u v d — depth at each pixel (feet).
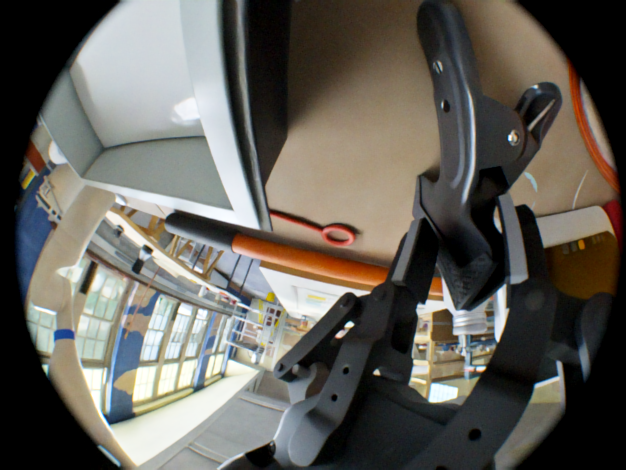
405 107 0.233
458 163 0.174
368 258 0.734
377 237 0.589
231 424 5.415
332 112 0.277
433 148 0.281
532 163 0.184
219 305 15.285
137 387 4.259
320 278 1.643
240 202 0.200
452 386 13.011
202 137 0.304
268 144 0.235
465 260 0.178
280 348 22.736
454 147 0.171
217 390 10.711
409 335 0.182
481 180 0.213
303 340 0.239
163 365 7.244
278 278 1.834
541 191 0.214
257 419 6.933
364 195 0.442
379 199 0.441
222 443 3.532
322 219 0.568
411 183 0.371
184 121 0.262
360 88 0.226
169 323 8.615
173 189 0.233
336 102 0.258
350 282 1.650
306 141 0.342
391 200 0.433
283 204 0.541
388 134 0.288
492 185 0.187
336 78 0.219
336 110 0.272
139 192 0.229
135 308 5.410
